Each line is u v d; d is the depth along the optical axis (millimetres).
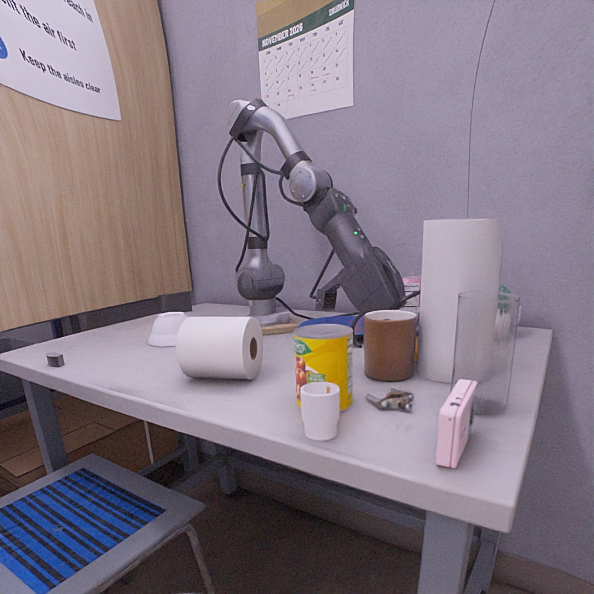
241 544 1354
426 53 870
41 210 1007
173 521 790
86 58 1051
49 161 1004
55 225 1044
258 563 1270
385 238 1048
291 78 1050
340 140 1034
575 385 897
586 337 858
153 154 1254
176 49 1224
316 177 794
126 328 1101
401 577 1183
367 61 937
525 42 791
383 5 895
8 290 973
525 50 793
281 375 681
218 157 1258
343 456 431
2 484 1183
